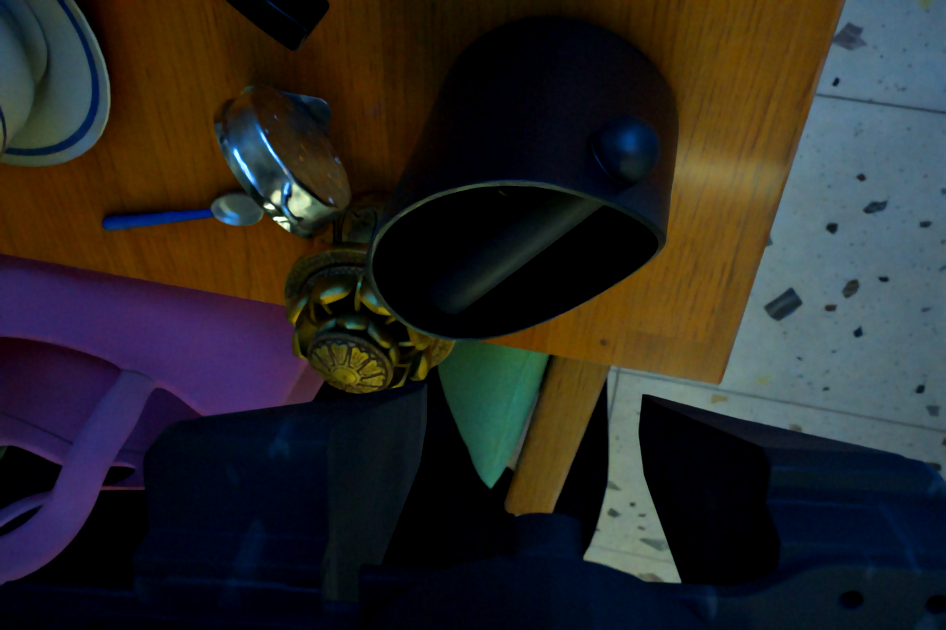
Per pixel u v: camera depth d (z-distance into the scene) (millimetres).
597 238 449
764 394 1659
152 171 521
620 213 452
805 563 138
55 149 502
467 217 449
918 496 147
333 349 455
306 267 472
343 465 161
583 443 1104
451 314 415
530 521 132
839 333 1517
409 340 477
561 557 127
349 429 163
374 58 436
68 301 664
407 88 444
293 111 451
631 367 549
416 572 142
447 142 352
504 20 408
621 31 400
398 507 203
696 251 476
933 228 1336
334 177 452
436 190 330
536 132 342
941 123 1219
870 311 1470
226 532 155
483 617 117
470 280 395
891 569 136
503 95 360
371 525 183
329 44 436
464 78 385
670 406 203
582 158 338
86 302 666
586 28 390
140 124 498
